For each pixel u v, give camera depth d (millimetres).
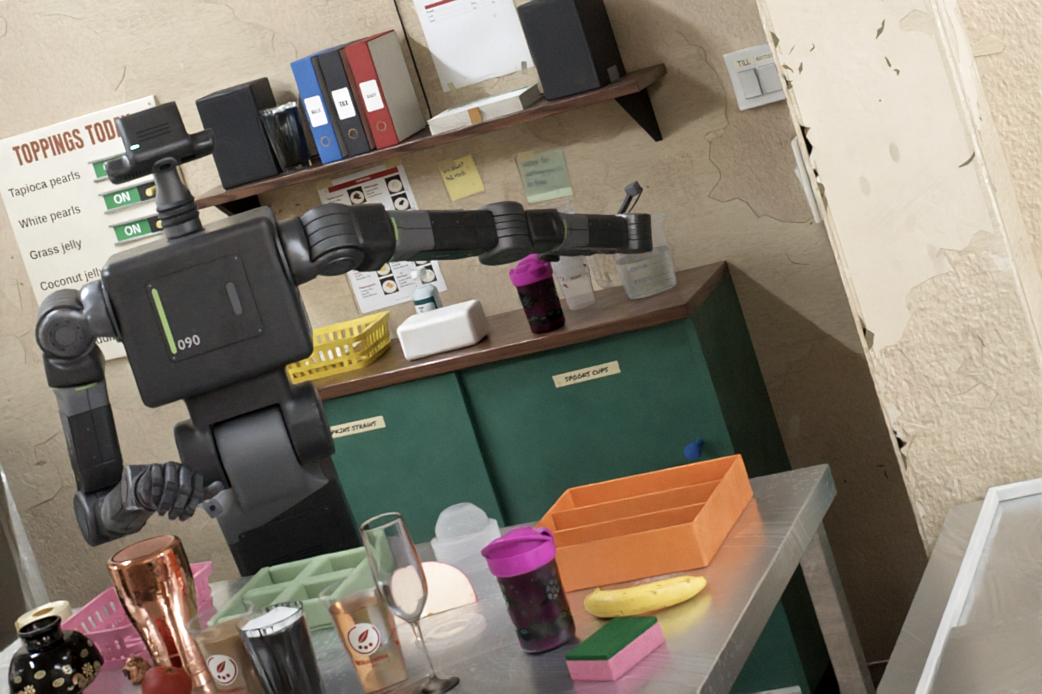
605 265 4422
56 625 2866
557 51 4219
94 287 3423
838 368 4303
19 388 4919
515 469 4243
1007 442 2753
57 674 2824
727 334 4218
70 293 3450
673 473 2917
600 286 4433
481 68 4438
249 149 4466
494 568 2525
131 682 2889
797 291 4303
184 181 4700
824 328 4297
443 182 4507
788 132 4261
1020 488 2728
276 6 4566
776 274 4311
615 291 4364
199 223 3478
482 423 4250
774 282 4315
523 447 4230
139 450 4845
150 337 3404
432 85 4480
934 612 2443
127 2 4675
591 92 4173
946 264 2742
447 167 4497
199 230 3481
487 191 4478
